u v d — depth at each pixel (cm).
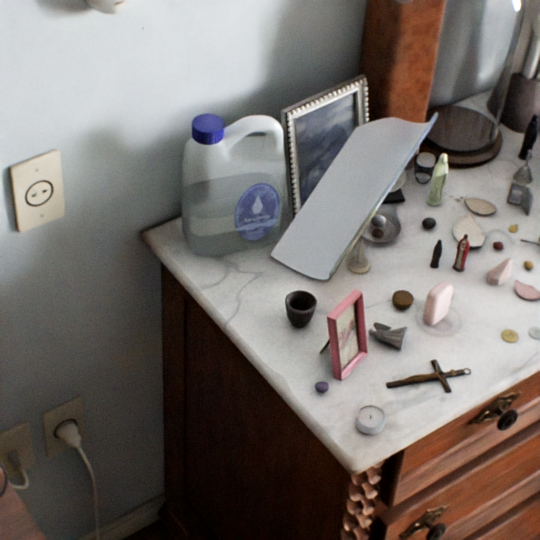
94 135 164.5
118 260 183.8
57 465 207.8
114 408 207.4
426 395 160.2
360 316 160.4
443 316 169.9
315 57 182.1
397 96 181.3
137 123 168.1
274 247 179.4
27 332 181.5
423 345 166.7
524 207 188.3
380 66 178.9
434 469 175.0
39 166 160.9
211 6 162.7
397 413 157.7
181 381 199.0
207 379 190.5
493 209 187.6
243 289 172.6
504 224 186.2
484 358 165.6
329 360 163.7
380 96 181.6
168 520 231.8
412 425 156.4
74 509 219.6
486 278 177.2
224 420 191.1
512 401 178.6
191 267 175.3
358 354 163.5
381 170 177.6
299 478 174.9
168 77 166.1
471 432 177.3
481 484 193.1
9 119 153.8
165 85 166.7
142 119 168.2
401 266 178.0
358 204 176.4
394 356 164.9
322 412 157.1
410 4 169.6
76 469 212.0
